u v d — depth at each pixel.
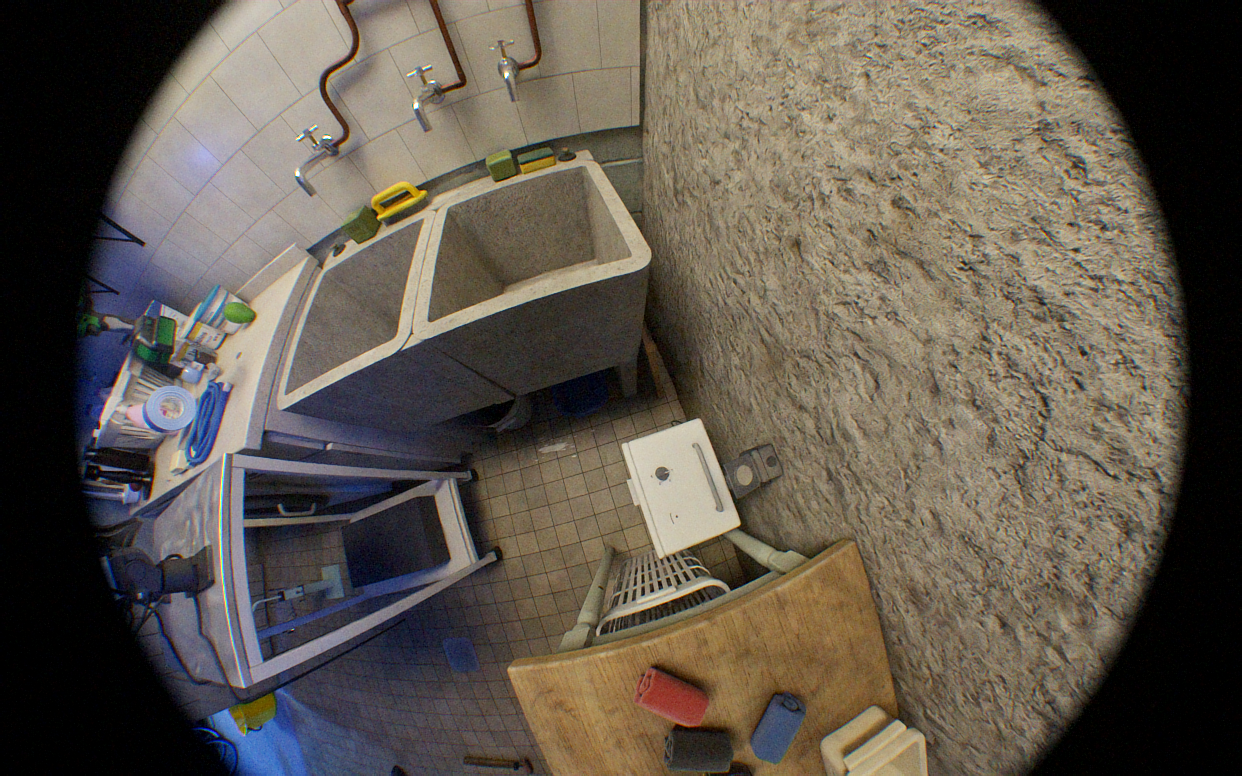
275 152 0.212
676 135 0.427
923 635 0.165
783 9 0.119
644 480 0.604
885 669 0.201
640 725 0.206
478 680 0.707
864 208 0.176
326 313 0.441
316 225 0.394
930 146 0.097
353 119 0.266
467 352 0.411
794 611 0.259
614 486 1.049
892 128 0.115
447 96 0.324
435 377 0.442
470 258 0.567
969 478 0.137
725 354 0.597
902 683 0.179
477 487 1.044
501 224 0.581
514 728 0.620
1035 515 0.077
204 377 0.295
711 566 0.915
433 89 0.283
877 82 0.104
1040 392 0.077
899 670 0.189
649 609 0.834
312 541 0.878
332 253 0.468
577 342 0.519
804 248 0.270
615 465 1.081
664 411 1.165
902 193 0.136
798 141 0.207
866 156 0.150
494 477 1.062
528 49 0.299
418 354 0.363
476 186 0.506
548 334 0.454
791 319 0.342
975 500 0.130
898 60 0.079
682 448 0.630
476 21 0.220
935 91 0.072
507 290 0.777
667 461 0.619
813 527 0.402
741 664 0.236
